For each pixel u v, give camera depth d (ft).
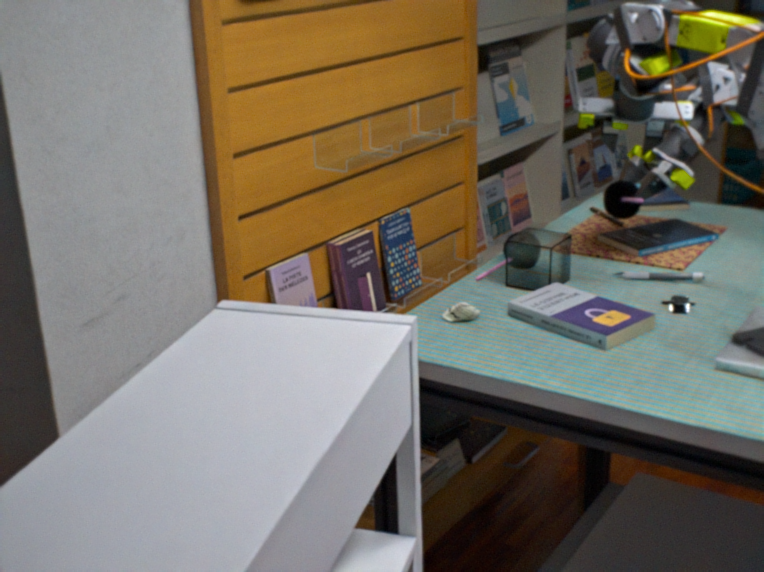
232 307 3.617
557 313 4.635
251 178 5.810
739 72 4.155
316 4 6.014
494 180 10.654
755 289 5.045
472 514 8.543
